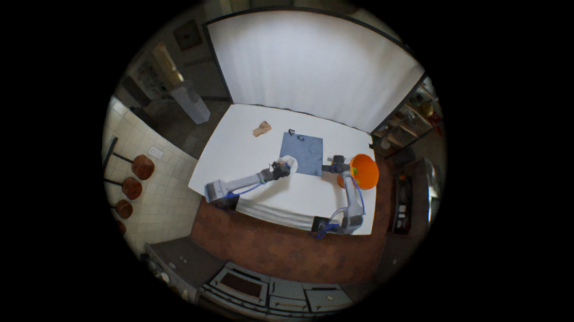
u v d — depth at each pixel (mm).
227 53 662
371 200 738
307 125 1080
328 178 853
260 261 1150
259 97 1127
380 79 494
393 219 1193
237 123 1118
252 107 1212
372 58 399
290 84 887
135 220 425
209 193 402
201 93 2430
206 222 1389
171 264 481
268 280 876
